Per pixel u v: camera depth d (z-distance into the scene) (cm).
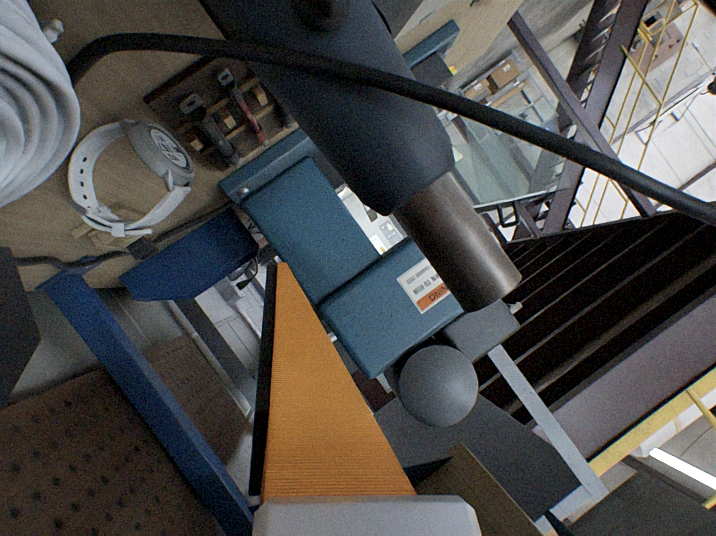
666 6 790.5
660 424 282.0
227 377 107.7
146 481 50.8
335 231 68.6
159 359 73.3
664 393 280.0
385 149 24.5
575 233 622.1
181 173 33.9
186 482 57.7
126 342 58.0
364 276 67.4
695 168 1152.3
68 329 62.1
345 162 25.7
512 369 106.1
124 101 33.6
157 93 34.5
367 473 6.1
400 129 24.4
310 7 22.6
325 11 22.3
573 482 109.0
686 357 281.6
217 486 57.2
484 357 447.6
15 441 39.1
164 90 34.5
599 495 106.9
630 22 730.9
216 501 57.1
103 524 41.7
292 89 25.2
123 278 72.8
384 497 5.6
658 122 1069.8
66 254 52.0
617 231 546.0
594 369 328.9
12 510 35.0
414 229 26.6
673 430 328.3
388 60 24.7
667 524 21.5
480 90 740.7
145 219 34.5
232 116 45.0
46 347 55.7
